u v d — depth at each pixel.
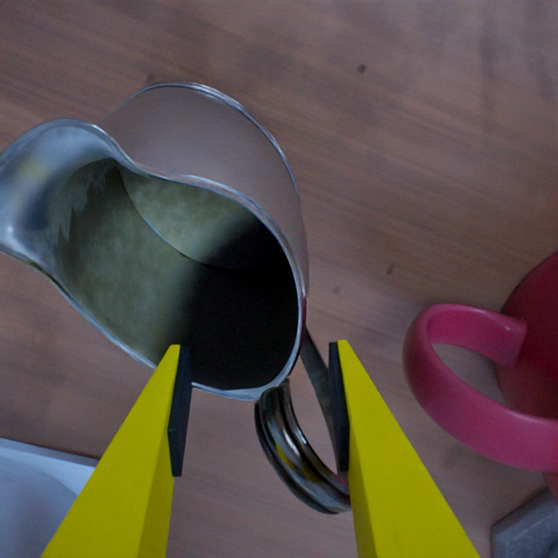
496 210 0.269
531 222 0.270
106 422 0.298
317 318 0.283
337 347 0.194
